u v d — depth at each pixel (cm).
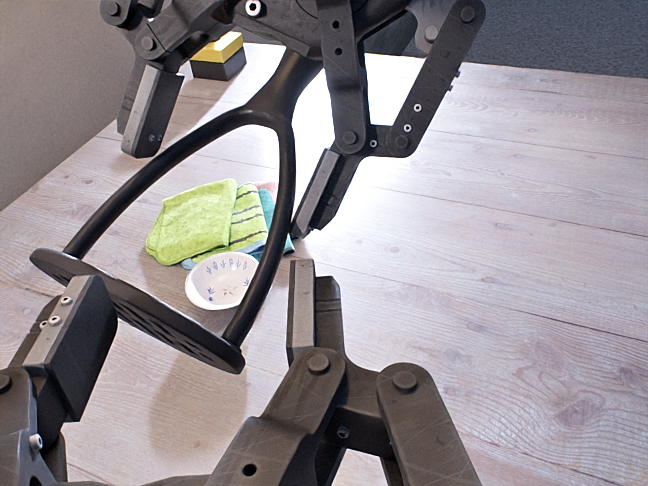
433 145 70.7
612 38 253.4
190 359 50.0
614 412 42.2
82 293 15.2
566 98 75.6
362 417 11.7
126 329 53.4
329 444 12.7
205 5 20.0
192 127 80.3
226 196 61.6
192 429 44.9
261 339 50.8
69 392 13.9
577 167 64.4
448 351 47.8
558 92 76.9
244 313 19.5
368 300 52.9
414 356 47.8
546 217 58.8
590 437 41.0
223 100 85.3
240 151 74.3
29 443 11.1
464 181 64.7
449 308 51.2
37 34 83.7
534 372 45.4
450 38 19.0
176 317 17.7
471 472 9.7
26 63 83.0
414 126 19.9
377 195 64.4
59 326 14.1
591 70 234.2
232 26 23.0
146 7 22.7
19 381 12.5
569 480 38.9
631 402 42.7
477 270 54.3
